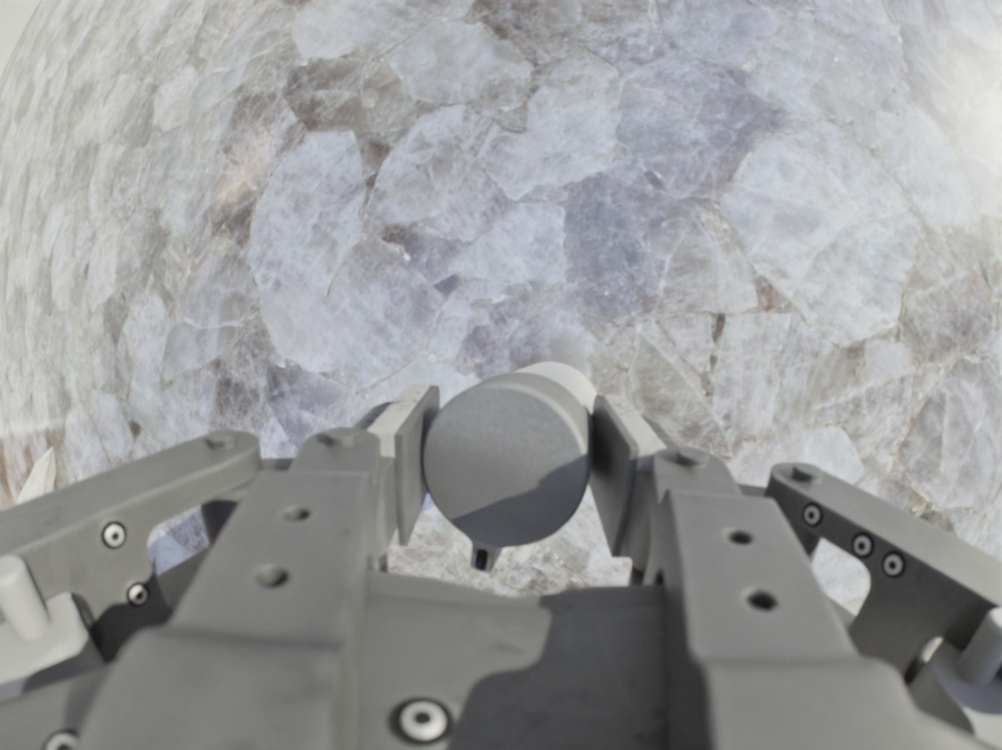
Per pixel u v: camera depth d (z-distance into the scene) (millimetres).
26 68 271
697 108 132
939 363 118
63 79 232
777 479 58
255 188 176
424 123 155
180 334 194
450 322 159
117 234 206
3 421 296
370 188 162
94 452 230
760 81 125
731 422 140
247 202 177
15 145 268
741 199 132
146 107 195
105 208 209
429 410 96
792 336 133
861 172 119
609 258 145
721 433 141
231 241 181
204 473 51
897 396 124
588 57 138
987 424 112
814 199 126
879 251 121
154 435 207
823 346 130
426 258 159
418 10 151
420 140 156
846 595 133
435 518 168
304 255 171
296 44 165
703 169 134
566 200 146
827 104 119
